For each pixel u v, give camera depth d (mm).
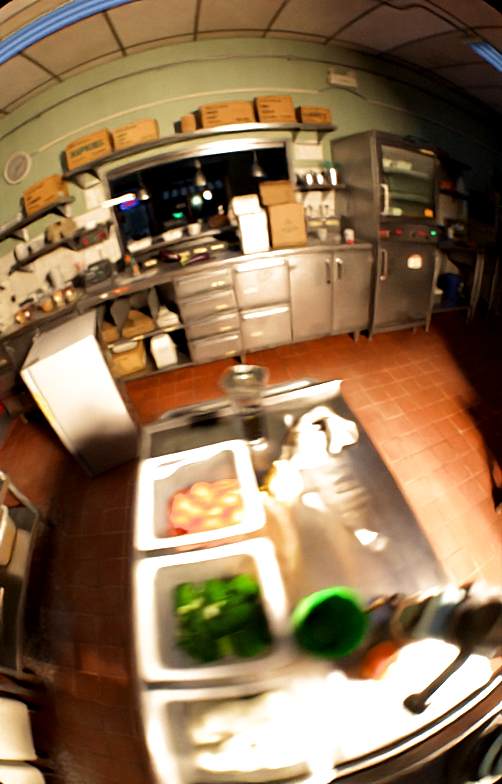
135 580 361
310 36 983
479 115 1372
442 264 2744
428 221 1707
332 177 1858
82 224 1882
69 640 828
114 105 1293
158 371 2186
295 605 332
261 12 657
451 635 126
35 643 761
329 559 378
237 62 1235
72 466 1735
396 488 448
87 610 973
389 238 1782
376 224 1727
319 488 481
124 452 1664
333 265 1907
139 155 1659
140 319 2037
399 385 1926
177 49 1047
